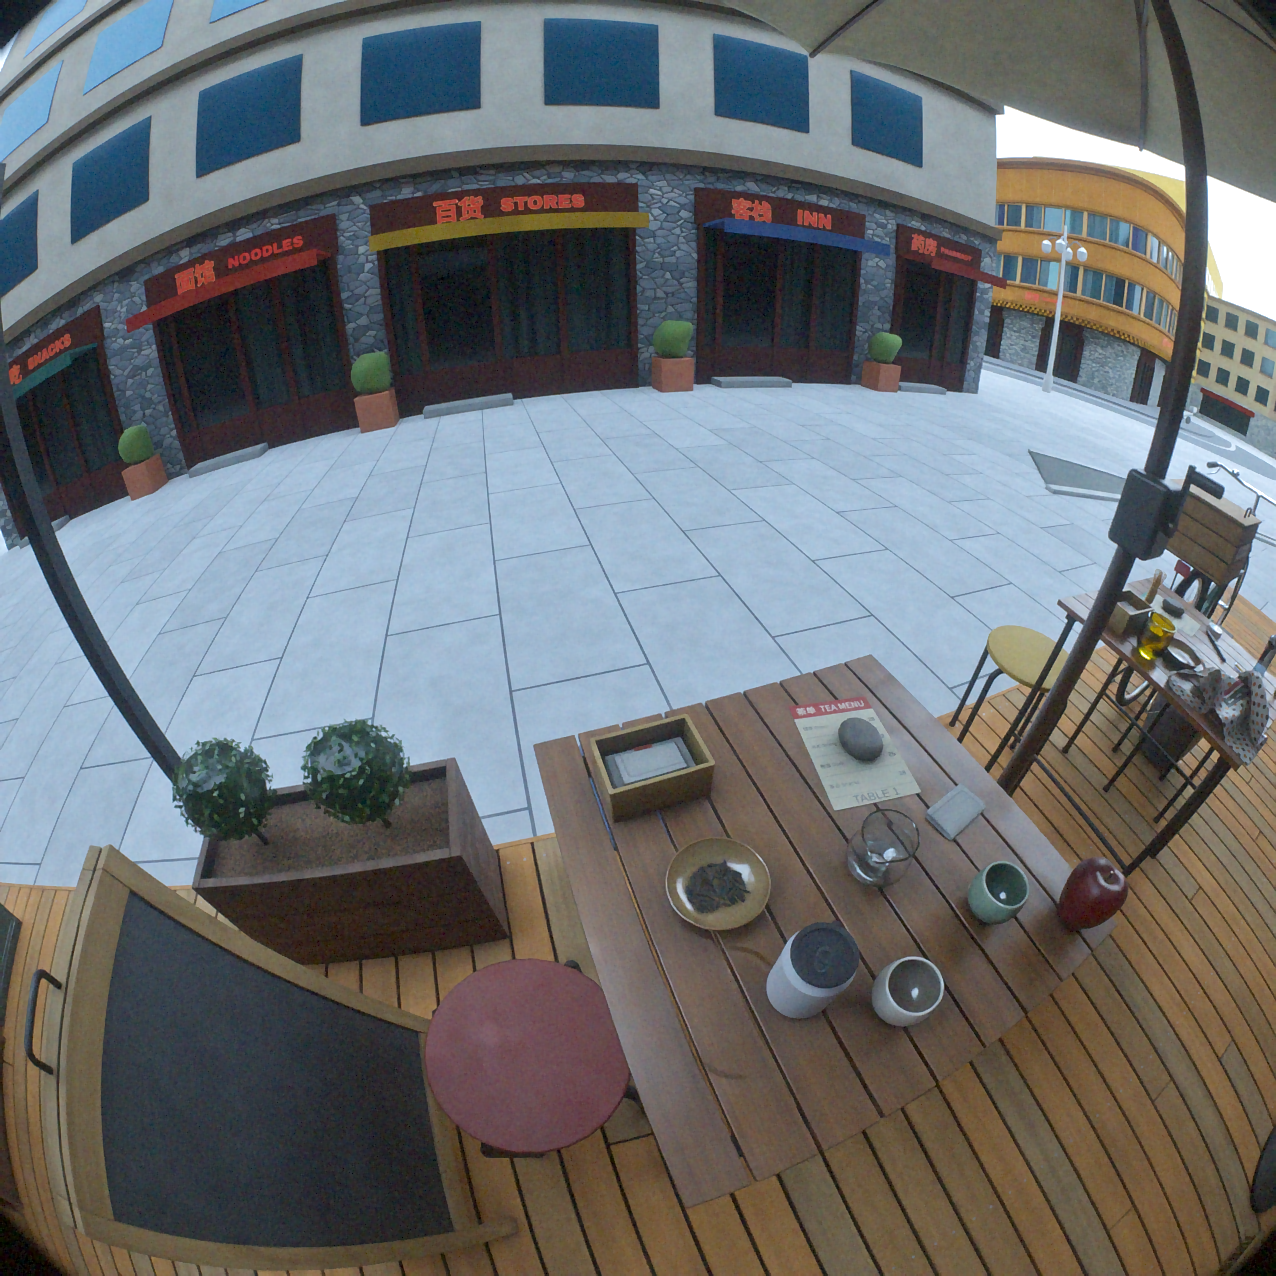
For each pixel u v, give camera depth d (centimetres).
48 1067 12.5
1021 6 32.8
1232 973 66.8
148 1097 21.4
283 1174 29.3
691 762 63.3
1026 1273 27.8
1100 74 39.5
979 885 45.0
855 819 58.9
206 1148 23.1
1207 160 37.6
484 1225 49.7
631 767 61.9
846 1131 30.5
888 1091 32.9
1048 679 116.7
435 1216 43.9
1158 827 117.1
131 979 29.3
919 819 58.0
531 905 119.3
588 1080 54.1
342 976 98.1
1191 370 39.5
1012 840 53.6
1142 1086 56.4
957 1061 33.9
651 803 60.0
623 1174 67.2
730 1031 39.8
